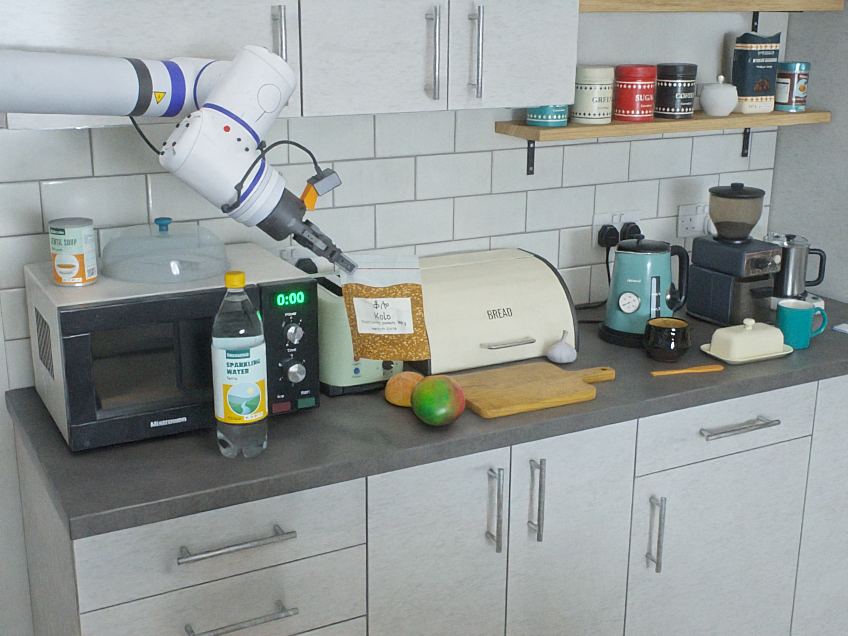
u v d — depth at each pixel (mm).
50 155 2087
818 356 2406
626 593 2309
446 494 2014
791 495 2478
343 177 2387
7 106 1519
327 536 1913
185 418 1920
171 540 1772
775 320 2671
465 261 2448
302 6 1922
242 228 2305
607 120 2499
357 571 1962
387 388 2091
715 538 2393
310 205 1710
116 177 2156
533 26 2154
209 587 1827
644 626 2356
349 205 2411
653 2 2435
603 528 2226
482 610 2126
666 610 2376
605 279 2808
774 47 2699
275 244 2350
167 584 1789
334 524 1914
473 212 2567
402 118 2418
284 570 1889
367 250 2461
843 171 2790
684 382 2237
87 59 1595
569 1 2179
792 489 2474
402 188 2463
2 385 2160
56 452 1874
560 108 2427
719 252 2568
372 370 2146
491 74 2136
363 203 2426
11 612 2286
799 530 2522
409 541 2001
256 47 1649
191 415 1925
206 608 1835
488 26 2106
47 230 2118
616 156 2725
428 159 2475
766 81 2718
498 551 2052
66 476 1781
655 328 2332
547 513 2144
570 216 2704
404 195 2470
